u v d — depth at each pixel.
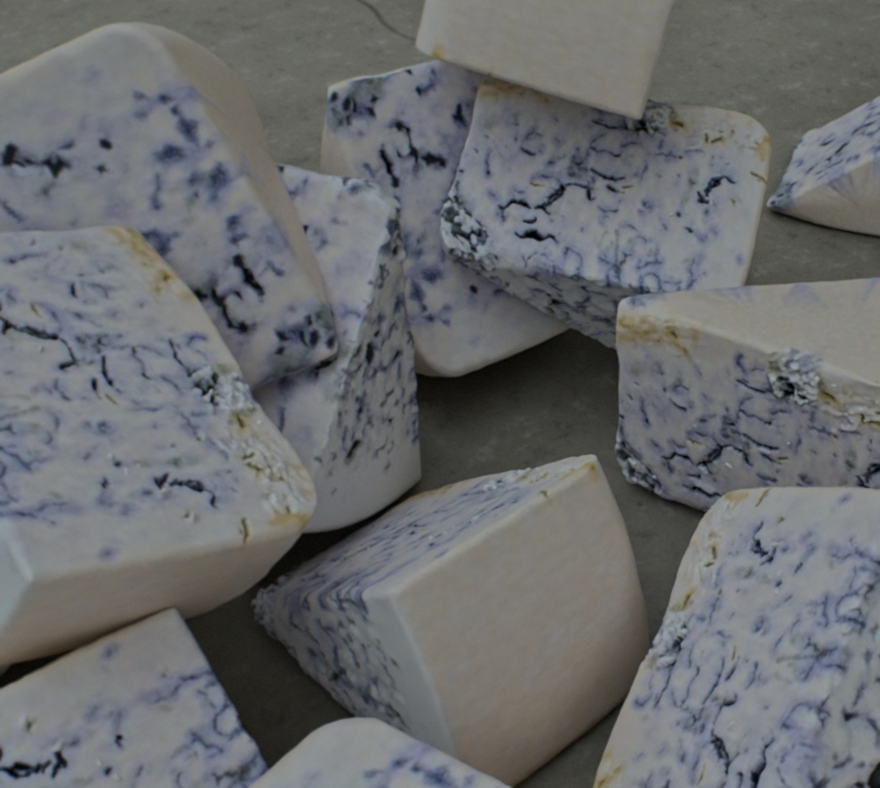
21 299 0.302
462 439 0.438
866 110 0.577
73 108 0.330
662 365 0.385
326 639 0.339
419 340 0.425
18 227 0.339
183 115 0.334
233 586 0.305
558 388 0.460
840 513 0.304
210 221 0.344
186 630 0.295
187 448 0.298
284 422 0.365
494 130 0.433
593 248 0.420
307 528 0.363
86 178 0.336
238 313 0.354
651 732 0.316
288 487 0.305
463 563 0.309
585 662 0.335
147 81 0.330
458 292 0.434
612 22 0.391
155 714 0.287
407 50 0.666
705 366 0.377
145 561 0.273
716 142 0.436
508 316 0.445
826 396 0.363
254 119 0.375
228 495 0.295
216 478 0.296
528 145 0.432
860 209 0.538
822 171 0.549
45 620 0.270
